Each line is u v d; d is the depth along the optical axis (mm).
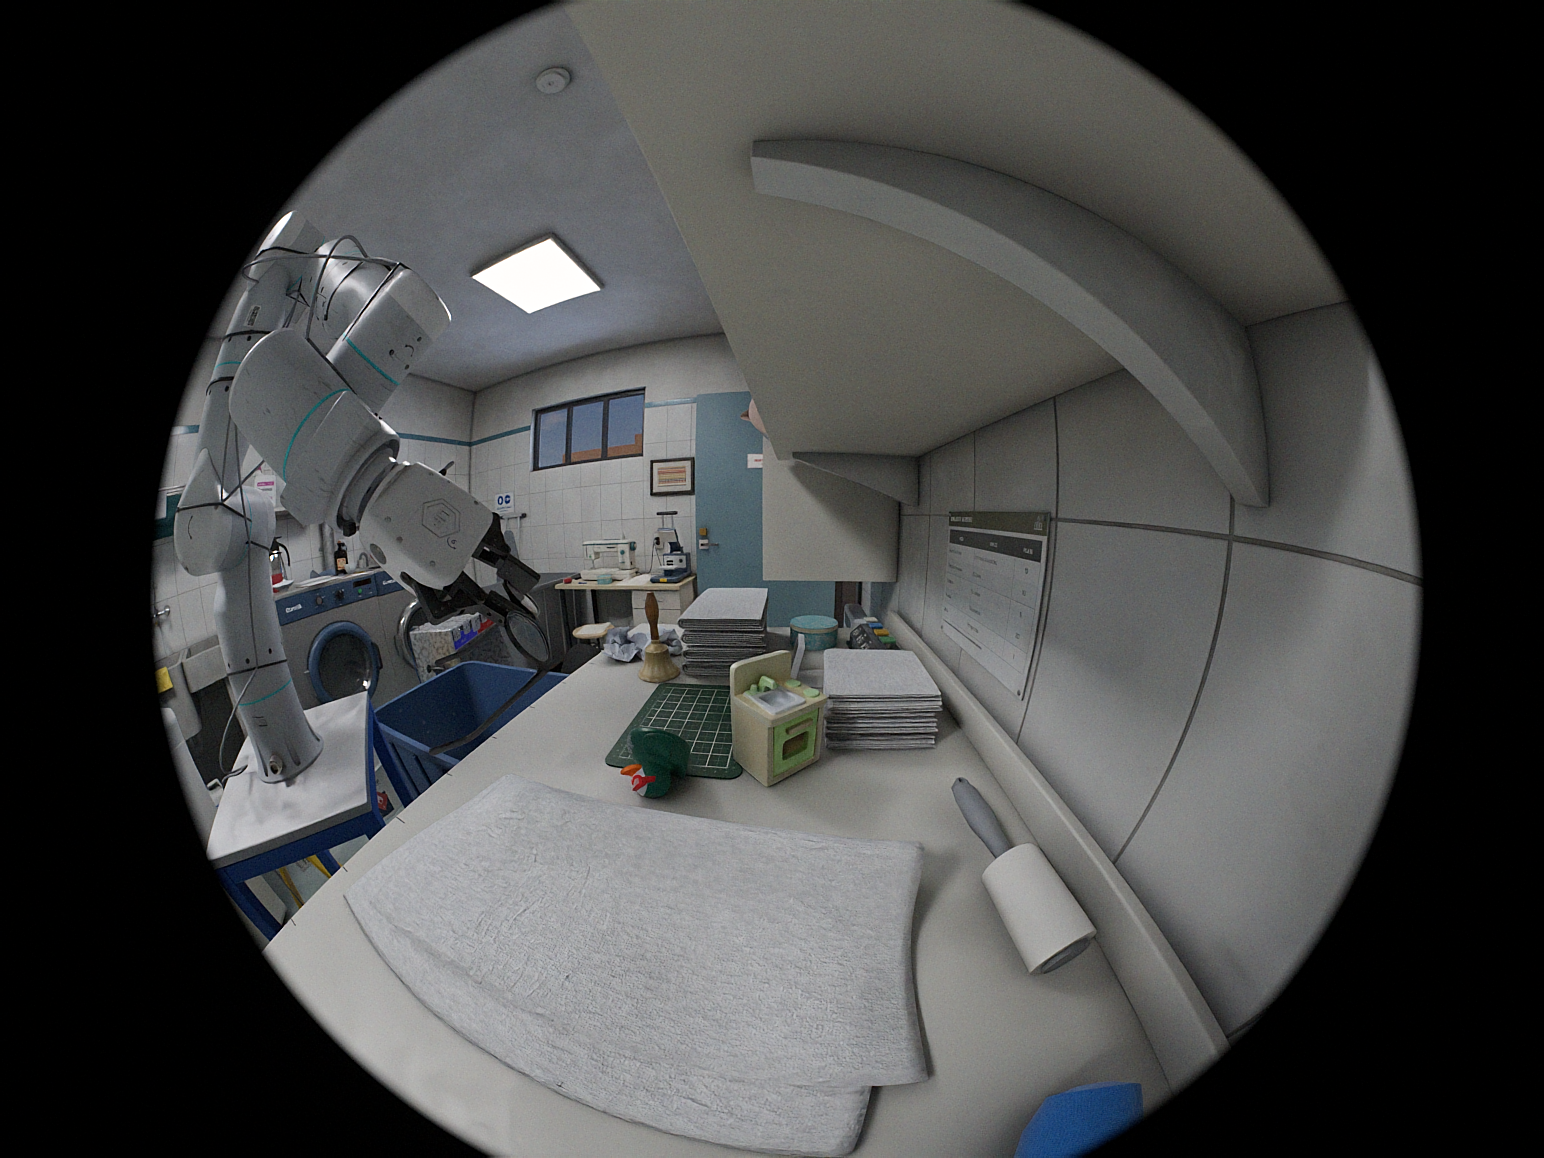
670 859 213
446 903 129
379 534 152
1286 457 53
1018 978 120
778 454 774
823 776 384
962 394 322
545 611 2255
